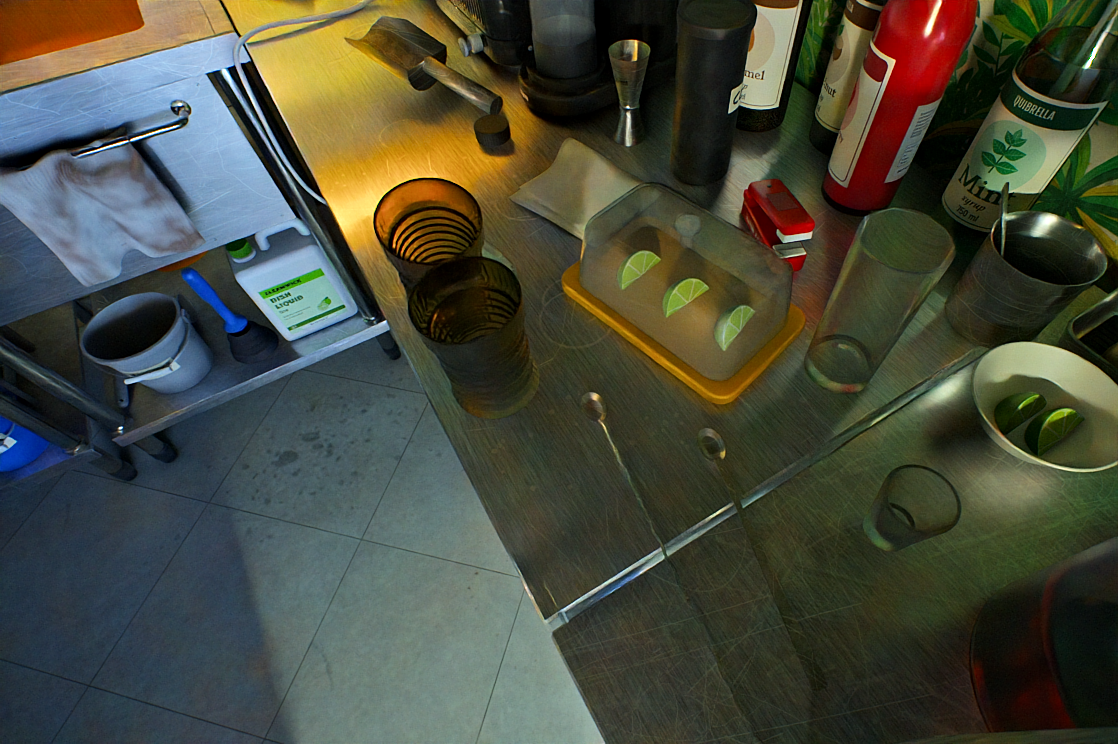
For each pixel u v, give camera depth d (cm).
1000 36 53.9
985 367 45.8
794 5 56.9
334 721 110.0
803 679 36.9
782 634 38.4
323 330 142.1
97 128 85.3
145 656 116.8
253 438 144.1
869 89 50.6
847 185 57.9
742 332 50.7
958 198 54.2
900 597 39.5
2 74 80.8
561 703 111.0
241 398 150.7
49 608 122.3
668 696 36.5
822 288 55.1
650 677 37.1
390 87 75.7
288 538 129.8
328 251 122.1
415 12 86.9
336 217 61.9
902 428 46.7
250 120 96.8
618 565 41.0
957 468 44.7
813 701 36.2
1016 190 50.3
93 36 112.5
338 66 78.8
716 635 38.4
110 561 127.6
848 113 54.4
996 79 55.9
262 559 127.3
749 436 46.5
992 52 55.1
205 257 156.9
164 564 127.1
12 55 108.5
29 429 115.3
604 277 54.6
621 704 36.3
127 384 134.3
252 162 100.0
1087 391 45.1
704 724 35.6
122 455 142.1
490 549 127.7
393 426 145.3
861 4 53.5
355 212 62.2
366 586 123.7
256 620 120.3
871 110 51.5
